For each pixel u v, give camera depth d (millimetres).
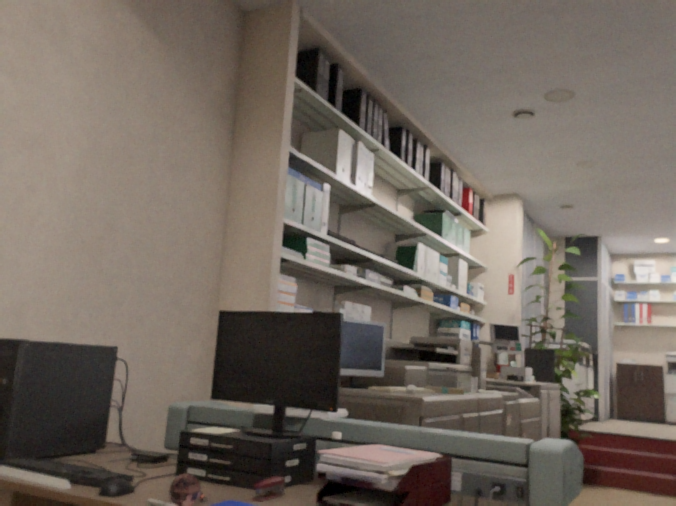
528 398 5521
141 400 3267
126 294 3195
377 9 4005
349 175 4657
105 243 3087
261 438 2023
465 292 7091
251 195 3846
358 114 4839
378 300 5828
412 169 5846
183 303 3555
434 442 2094
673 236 9601
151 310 3341
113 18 3170
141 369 3272
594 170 6812
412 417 3230
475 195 7480
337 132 4527
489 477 1987
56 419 2287
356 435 2225
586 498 6326
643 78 4701
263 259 3721
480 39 4287
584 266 9899
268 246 3721
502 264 7765
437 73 4812
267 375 2148
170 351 3457
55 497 1776
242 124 3978
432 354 5080
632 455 7310
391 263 5229
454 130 5926
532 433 5374
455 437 2065
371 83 4912
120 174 3180
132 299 3229
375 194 5826
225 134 3920
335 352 2027
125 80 3226
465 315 6967
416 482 1756
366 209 5274
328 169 4507
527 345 8627
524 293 8512
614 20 3974
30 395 2200
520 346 5757
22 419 2172
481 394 4193
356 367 3747
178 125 3555
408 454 1888
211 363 3753
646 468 7225
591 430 7793
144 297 3300
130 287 3219
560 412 6950
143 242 3303
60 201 2872
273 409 2177
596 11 3888
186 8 3640
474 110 5446
